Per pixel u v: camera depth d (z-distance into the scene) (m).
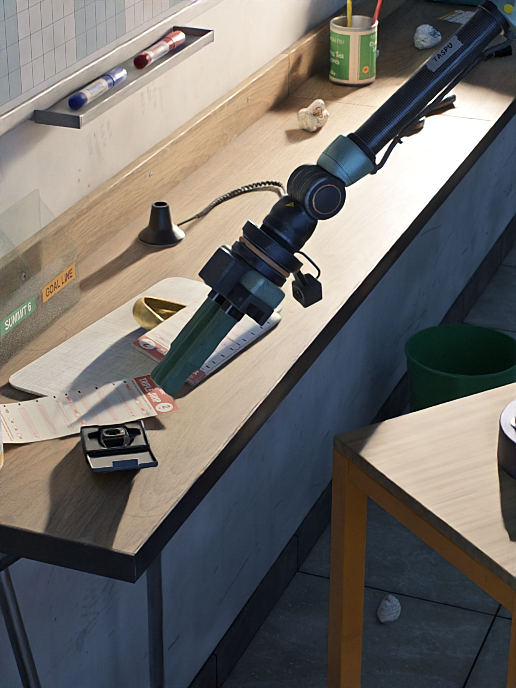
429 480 1.857
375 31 2.700
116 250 2.096
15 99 1.838
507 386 2.062
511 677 1.731
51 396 1.732
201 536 2.681
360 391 3.439
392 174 2.348
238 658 2.934
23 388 1.749
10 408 1.710
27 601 2.115
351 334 3.306
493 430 1.961
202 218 2.195
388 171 2.359
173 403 1.713
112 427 1.655
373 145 1.597
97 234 2.088
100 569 1.491
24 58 1.842
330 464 3.318
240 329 1.863
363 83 2.719
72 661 2.280
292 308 1.941
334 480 1.970
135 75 2.028
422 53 2.893
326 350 3.163
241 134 2.502
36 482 1.583
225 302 1.603
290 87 2.674
